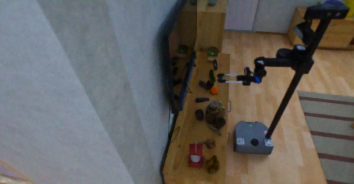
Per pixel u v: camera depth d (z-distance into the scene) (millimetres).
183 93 1459
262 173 1754
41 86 494
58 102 531
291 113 2238
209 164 1200
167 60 974
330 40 3018
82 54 447
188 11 1325
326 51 3128
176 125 1535
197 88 1834
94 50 489
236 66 2916
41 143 770
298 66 1237
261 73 1251
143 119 907
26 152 885
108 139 625
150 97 972
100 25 502
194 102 1707
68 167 915
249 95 2471
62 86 476
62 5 375
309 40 984
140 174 952
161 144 1315
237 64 2951
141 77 824
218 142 1413
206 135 1460
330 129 2057
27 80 488
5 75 492
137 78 783
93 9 467
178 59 1176
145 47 829
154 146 1147
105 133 601
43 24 355
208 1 2095
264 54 3122
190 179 1278
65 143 720
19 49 414
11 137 790
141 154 934
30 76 474
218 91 1796
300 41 3123
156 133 1159
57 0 363
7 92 549
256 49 3235
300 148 1917
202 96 1756
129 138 771
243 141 1819
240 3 3339
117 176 861
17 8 342
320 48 3197
